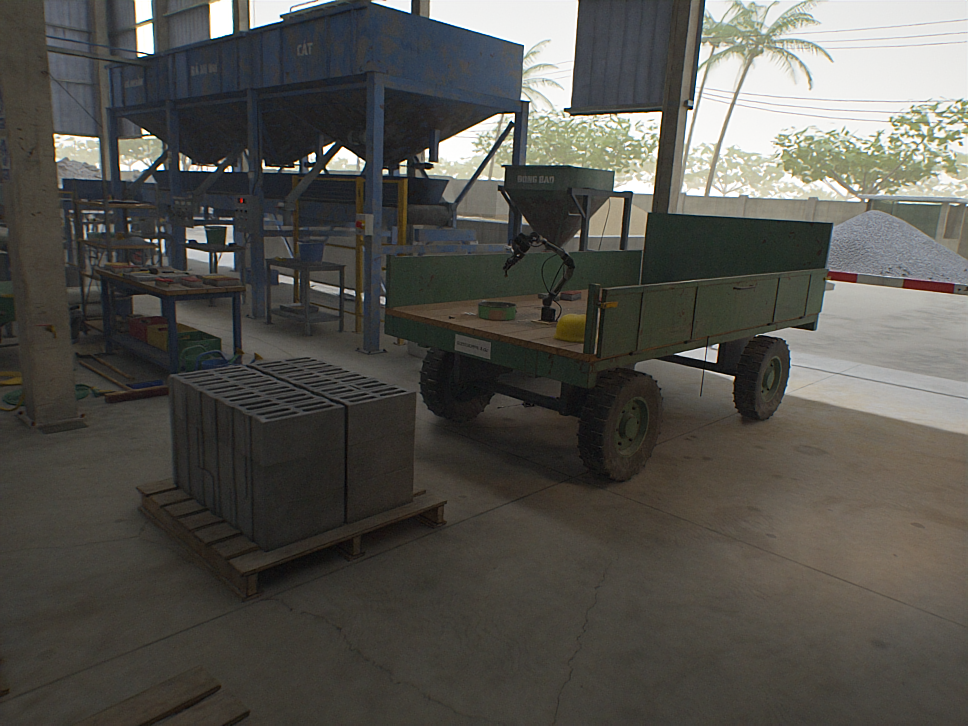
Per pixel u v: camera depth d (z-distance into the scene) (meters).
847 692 2.472
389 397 3.269
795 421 5.669
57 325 4.652
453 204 8.189
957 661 2.679
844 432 5.447
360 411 3.164
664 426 5.365
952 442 5.337
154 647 2.521
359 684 2.386
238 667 2.439
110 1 17.500
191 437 3.360
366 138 6.885
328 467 3.099
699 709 2.350
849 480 4.461
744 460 4.722
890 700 2.442
